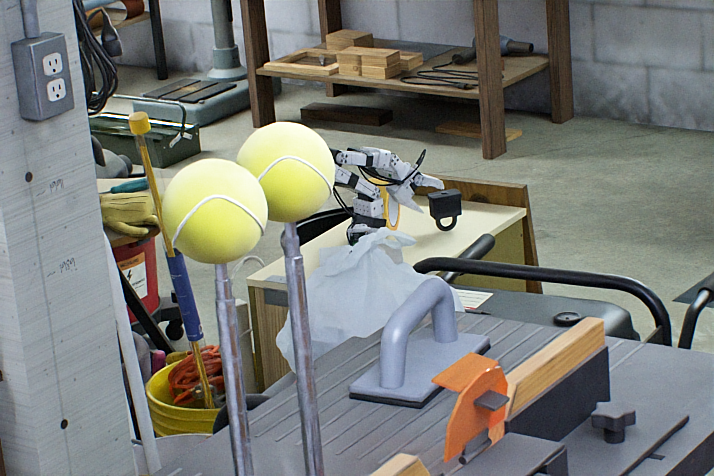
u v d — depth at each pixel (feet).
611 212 19.723
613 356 6.275
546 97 23.124
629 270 18.187
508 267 11.336
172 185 4.004
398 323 6.068
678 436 5.703
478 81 21.443
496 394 5.238
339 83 22.627
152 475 5.748
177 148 22.503
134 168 22.478
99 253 10.465
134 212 14.309
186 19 26.127
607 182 20.610
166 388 13.805
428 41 23.885
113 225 14.254
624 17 22.170
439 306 6.318
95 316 10.507
